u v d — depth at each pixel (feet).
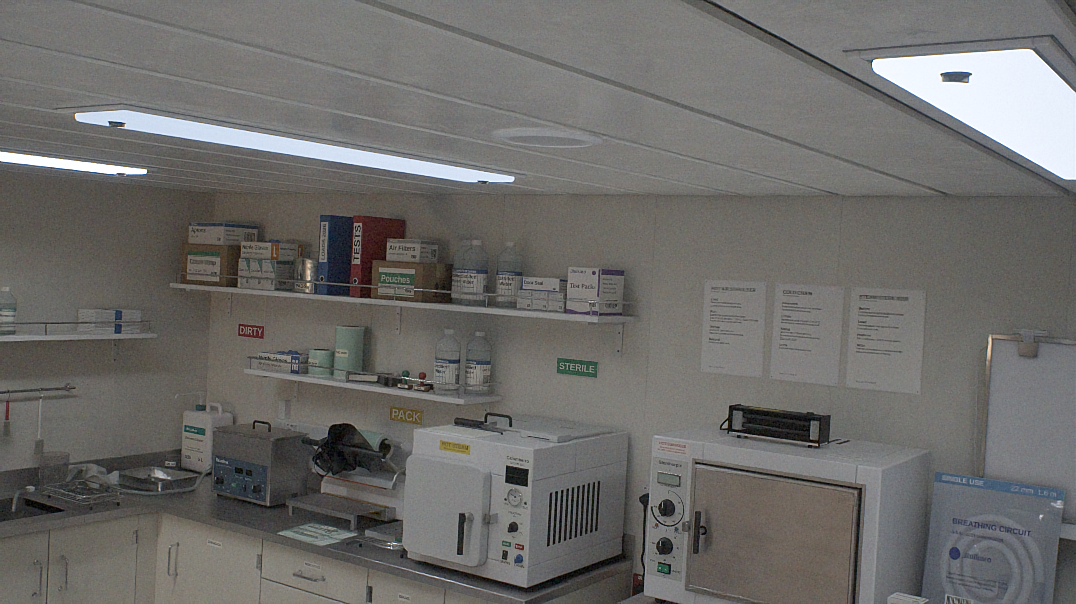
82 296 14.152
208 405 15.321
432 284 12.675
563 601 10.685
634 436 11.784
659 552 9.637
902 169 7.865
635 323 11.784
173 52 4.760
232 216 15.561
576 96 5.370
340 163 9.774
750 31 3.901
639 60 4.391
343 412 14.284
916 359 10.074
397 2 3.630
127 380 14.774
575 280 11.401
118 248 14.540
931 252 10.009
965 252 9.839
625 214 11.863
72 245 13.994
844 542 8.711
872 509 8.663
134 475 14.487
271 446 13.174
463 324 13.143
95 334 13.695
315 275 13.690
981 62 3.809
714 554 9.358
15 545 11.944
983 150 6.805
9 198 13.278
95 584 12.781
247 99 6.073
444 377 12.526
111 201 14.413
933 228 10.000
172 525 13.271
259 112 6.595
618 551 11.722
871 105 5.181
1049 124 5.019
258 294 13.967
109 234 14.418
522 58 4.504
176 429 15.473
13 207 13.326
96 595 12.801
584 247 12.162
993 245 9.704
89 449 14.369
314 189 13.626
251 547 12.453
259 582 12.373
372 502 13.089
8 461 13.470
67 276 13.963
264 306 15.166
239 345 15.461
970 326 9.811
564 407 12.304
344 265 13.580
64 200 13.867
